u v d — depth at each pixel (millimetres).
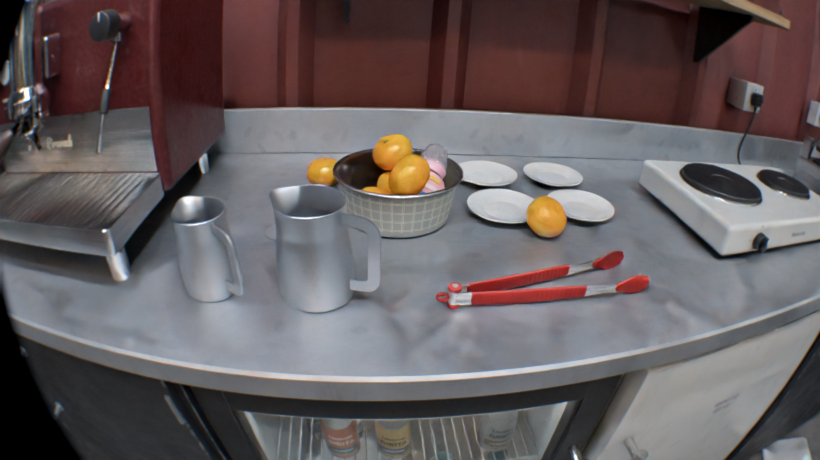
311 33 861
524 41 956
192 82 603
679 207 725
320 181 731
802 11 1026
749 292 536
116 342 333
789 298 515
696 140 1071
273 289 484
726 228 596
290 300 454
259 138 878
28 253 402
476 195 754
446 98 941
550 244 647
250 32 837
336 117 892
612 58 1005
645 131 1031
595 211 751
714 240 623
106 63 441
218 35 695
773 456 966
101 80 449
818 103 1093
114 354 325
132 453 446
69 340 309
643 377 536
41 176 453
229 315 427
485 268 577
